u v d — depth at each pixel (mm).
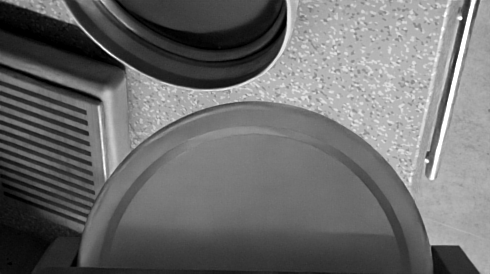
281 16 732
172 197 261
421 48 718
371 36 728
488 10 1823
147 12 794
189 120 260
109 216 260
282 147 260
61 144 881
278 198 260
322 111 795
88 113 840
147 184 261
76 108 841
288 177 260
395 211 259
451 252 276
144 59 800
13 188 954
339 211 260
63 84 838
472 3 815
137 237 261
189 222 261
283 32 742
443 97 890
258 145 261
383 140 790
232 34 775
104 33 797
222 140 261
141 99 868
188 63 797
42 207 956
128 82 860
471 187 2120
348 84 766
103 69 834
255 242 260
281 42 738
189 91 839
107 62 854
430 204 2199
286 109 260
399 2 700
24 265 1090
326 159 260
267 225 260
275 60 729
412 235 259
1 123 895
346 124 794
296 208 260
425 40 712
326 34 743
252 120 260
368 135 792
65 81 836
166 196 261
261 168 260
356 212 260
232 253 260
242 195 261
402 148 787
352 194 260
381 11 711
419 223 259
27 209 969
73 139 870
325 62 761
